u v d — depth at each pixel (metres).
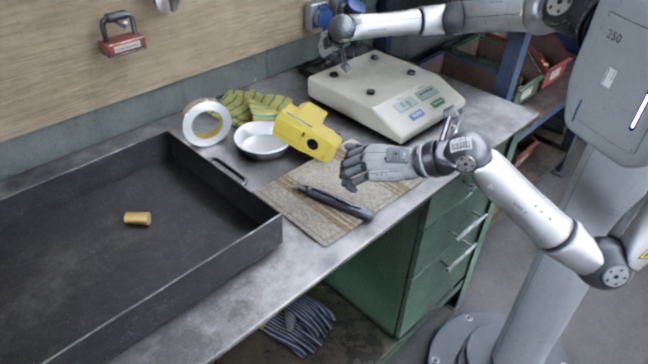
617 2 0.878
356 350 1.557
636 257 0.785
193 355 0.747
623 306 1.943
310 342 1.576
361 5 1.486
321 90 1.331
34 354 0.723
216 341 0.767
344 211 1.005
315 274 0.881
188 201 1.006
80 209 0.979
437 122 1.314
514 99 1.873
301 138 1.125
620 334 1.838
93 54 1.067
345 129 1.275
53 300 0.801
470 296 1.965
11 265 0.858
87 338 0.671
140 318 0.731
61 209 0.978
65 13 0.987
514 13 1.133
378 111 1.218
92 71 1.084
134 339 0.743
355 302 1.679
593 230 1.107
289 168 1.134
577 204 1.108
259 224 0.956
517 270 2.081
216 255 0.794
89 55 1.062
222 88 1.406
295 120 1.109
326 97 1.329
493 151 0.782
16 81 0.982
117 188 1.034
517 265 2.104
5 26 0.923
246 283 0.860
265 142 1.213
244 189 0.936
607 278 0.802
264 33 1.387
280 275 0.877
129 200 1.004
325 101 1.339
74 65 1.049
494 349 1.576
